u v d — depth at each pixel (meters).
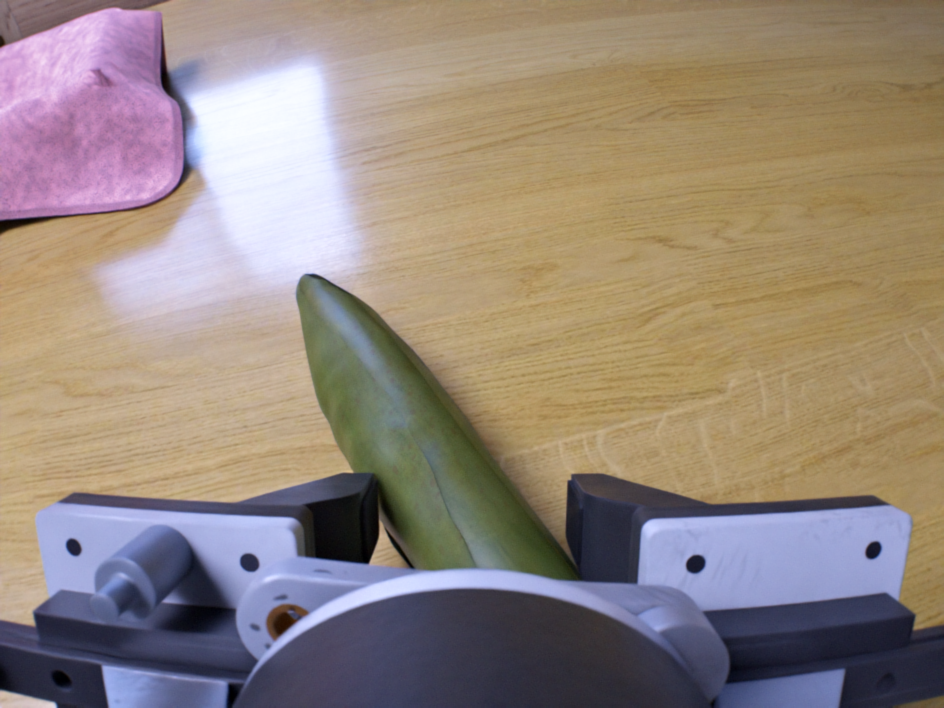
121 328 0.239
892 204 0.266
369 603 0.057
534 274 0.246
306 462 0.200
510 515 0.147
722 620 0.083
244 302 0.244
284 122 0.323
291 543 0.085
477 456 0.161
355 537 0.139
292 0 0.431
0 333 0.242
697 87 0.329
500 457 0.199
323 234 0.266
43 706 0.151
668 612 0.065
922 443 0.192
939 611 0.158
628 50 0.356
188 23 0.424
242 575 0.085
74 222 0.284
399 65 0.354
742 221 0.261
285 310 0.240
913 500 0.180
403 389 0.174
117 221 0.282
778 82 0.333
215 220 0.276
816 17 0.392
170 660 0.078
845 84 0.334
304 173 0.293
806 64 0.348
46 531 0.085
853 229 0.256
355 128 0.315
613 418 0.205
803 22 0.386
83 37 0.302
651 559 0.085
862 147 0.294
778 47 0.361
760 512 0.090
